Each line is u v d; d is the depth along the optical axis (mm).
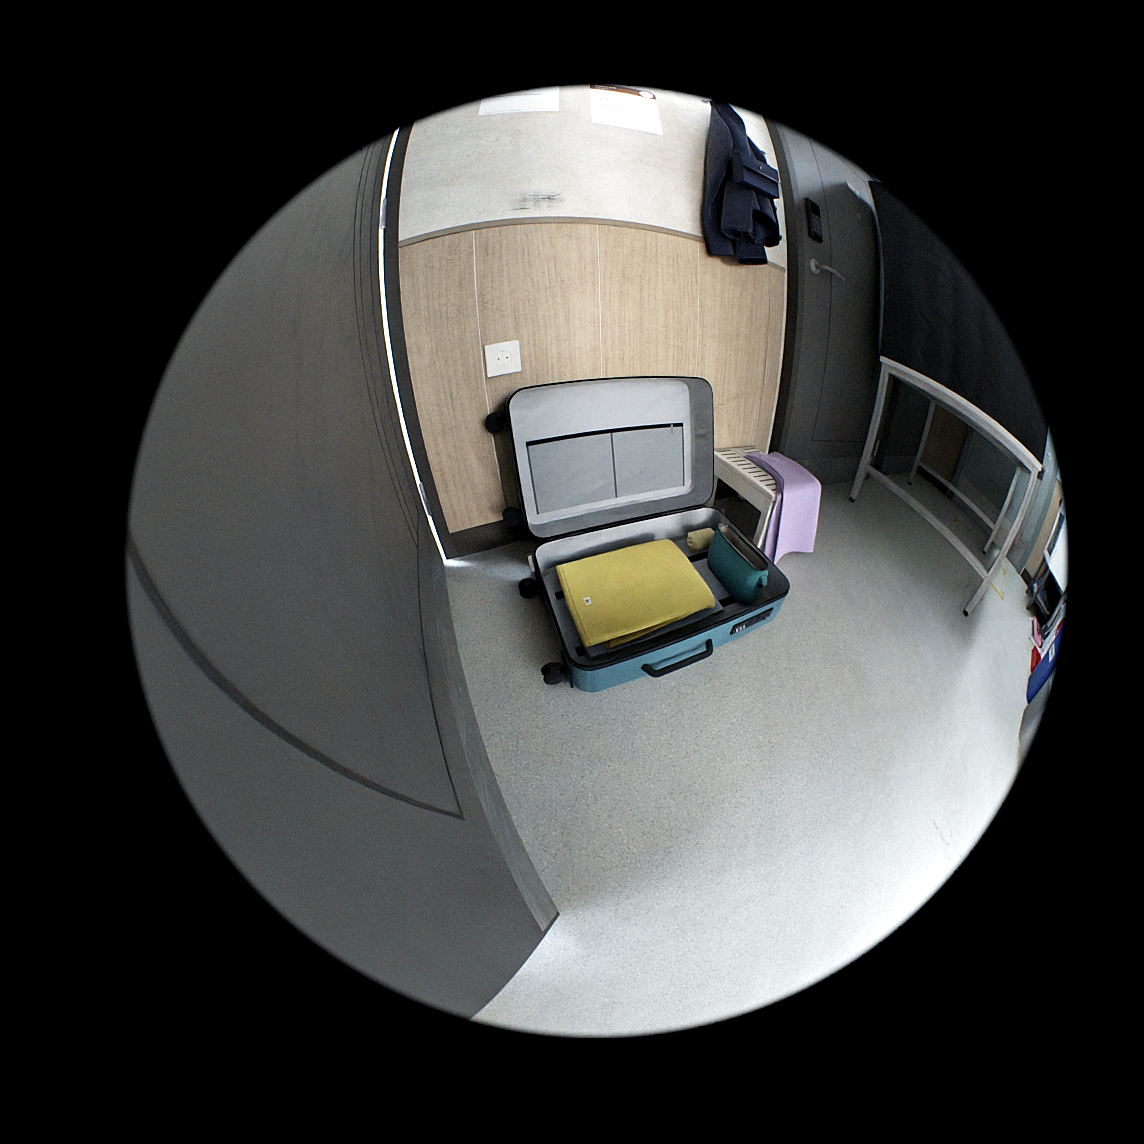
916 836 207
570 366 726
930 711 437
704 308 696
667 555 810
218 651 55
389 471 472
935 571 828
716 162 270
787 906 231
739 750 513
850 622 711
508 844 320
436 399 660
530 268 520
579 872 354
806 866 288
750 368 863
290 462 147
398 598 373
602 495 922
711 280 635
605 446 858
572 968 187
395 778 171
